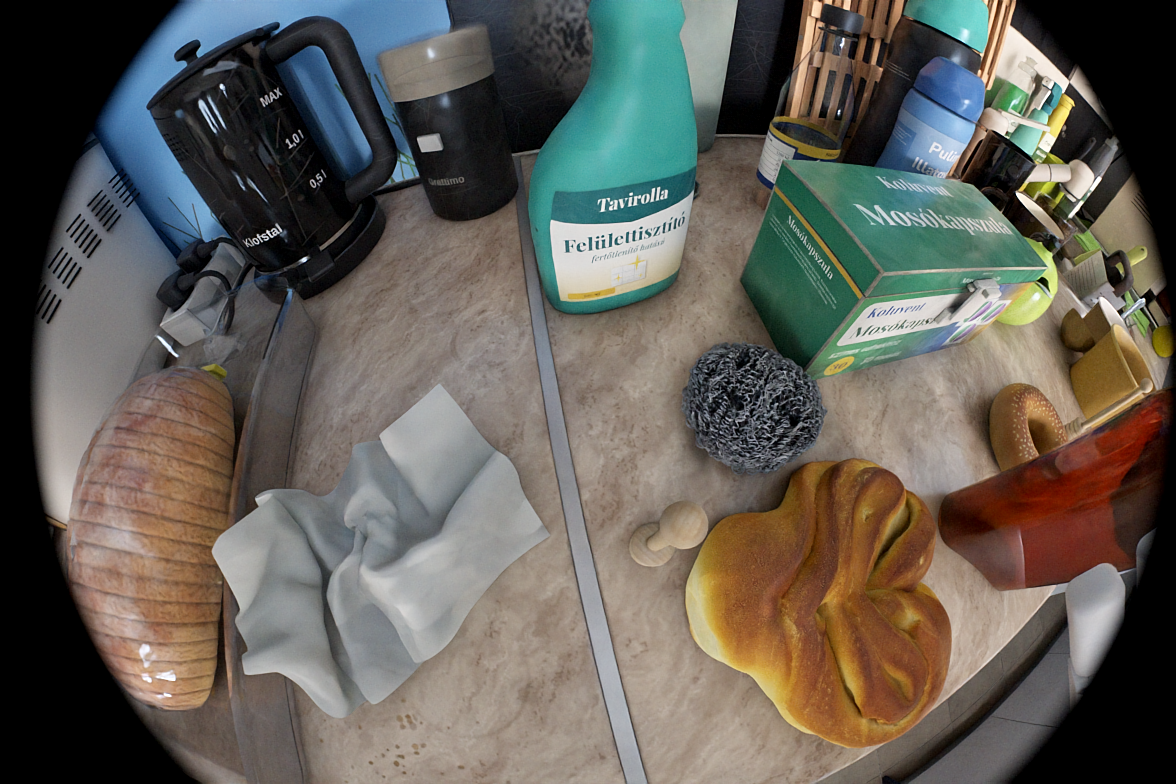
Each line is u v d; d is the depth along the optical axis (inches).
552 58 11.35
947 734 22.57
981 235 6.03
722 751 4.79
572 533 7.09
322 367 9.31
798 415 7.12
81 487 3.07
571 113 6.02
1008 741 13.86
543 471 7.78
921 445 7.70
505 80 11.74
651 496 7.47
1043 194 16.45
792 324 8.28
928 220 6.07
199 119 4.76
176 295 8.65
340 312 10.38
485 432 8.26
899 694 3.68
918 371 8.83
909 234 5.71
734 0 8.72
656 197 7.09
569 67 11.83
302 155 7.98
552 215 7.00
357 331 9.93
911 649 3.95
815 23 9.43
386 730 4.88
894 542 5.34
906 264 5.23
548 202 6.82
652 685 5.59
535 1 9.16
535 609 6.36
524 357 9.27
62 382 4.06
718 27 9.56
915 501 5.74
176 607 3.92
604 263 8.24
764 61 12.34
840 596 4.79
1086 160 15.07
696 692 5.47
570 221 7.07
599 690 5.57
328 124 10.74
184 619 4.00
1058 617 25.74
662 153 6.30
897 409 8.25
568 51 11.21
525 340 9.54
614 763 4.79
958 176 15.85
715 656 5.32
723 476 7.63
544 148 6.54
